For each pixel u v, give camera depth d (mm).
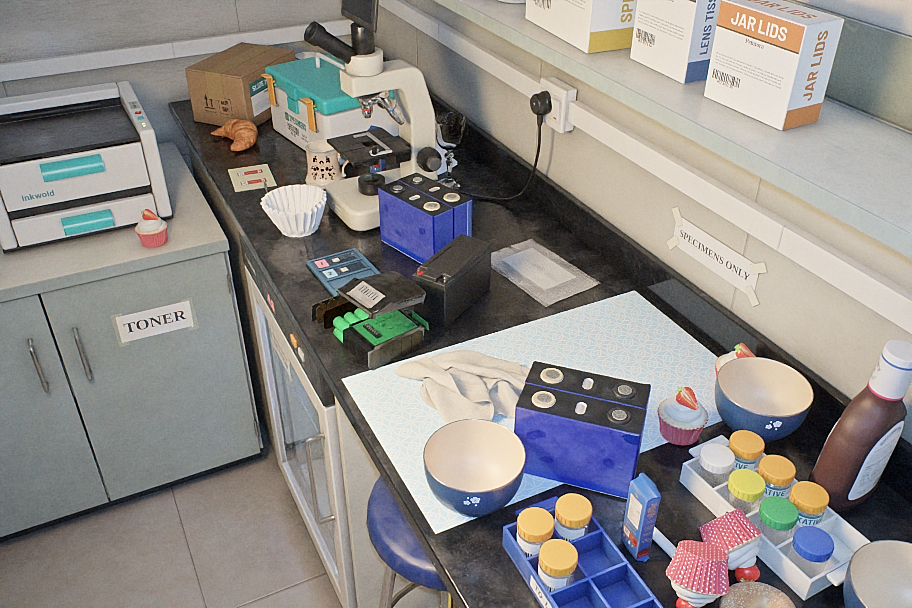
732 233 1257
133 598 1940
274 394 1990
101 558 2035
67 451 1944
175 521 2133
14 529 1988
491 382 1228
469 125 1934
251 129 1973
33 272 1725
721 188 1235
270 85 1972
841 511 1051
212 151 1971
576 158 1594
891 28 945
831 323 1128
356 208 1625
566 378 1088
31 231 1773
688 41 1054
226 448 2159
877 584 929
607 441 1022
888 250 1017
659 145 1360
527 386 1074
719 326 1311
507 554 994
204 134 2056
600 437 1022
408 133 1652
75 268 1738
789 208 1143
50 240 1802
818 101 958
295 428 2092
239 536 2093
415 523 1037
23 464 1908
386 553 1319
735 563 947
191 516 2146
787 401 1174
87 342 1825
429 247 1507
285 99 1958
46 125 1894
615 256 1525
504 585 957
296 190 1674
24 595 1946
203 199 2003
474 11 1387
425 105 1622
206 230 1876
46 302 1736
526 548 961
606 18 1169
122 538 2086
